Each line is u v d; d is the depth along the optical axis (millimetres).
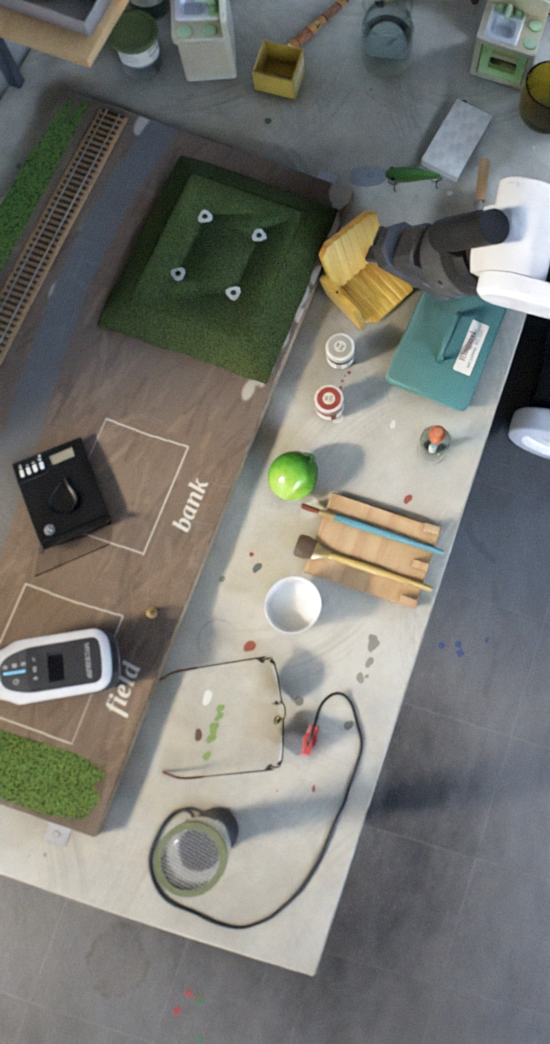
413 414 1227
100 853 1004
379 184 1321
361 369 1234
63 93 1254
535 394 1928
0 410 1111
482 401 1250
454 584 1946
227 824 1021
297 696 1095
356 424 1210
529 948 1751
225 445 1148
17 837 993
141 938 1638
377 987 1683
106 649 1003
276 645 1109
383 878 1746
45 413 1120
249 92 1330
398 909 1733
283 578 1085
